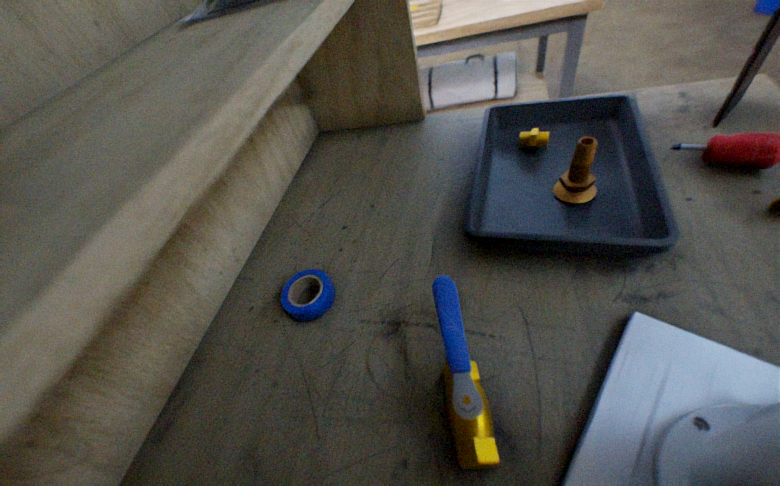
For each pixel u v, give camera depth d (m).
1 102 0.231
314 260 0.434
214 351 0.381
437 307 0.295
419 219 0.434
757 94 0.425
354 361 0.330
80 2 0.275
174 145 0.132
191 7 0.376
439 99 1.867
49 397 0.259
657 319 0.284
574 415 0.256
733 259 0.301
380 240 0.427
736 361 0.242
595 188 0.385
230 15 0.289
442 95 1.842
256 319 0.395
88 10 0.280
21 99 0.241
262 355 0.361
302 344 0.357
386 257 0.406
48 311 0.089
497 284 0.344
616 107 0.447
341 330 0.356
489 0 1.193
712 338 0.265
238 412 0.326
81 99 0.226
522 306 0.322
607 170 0.402
